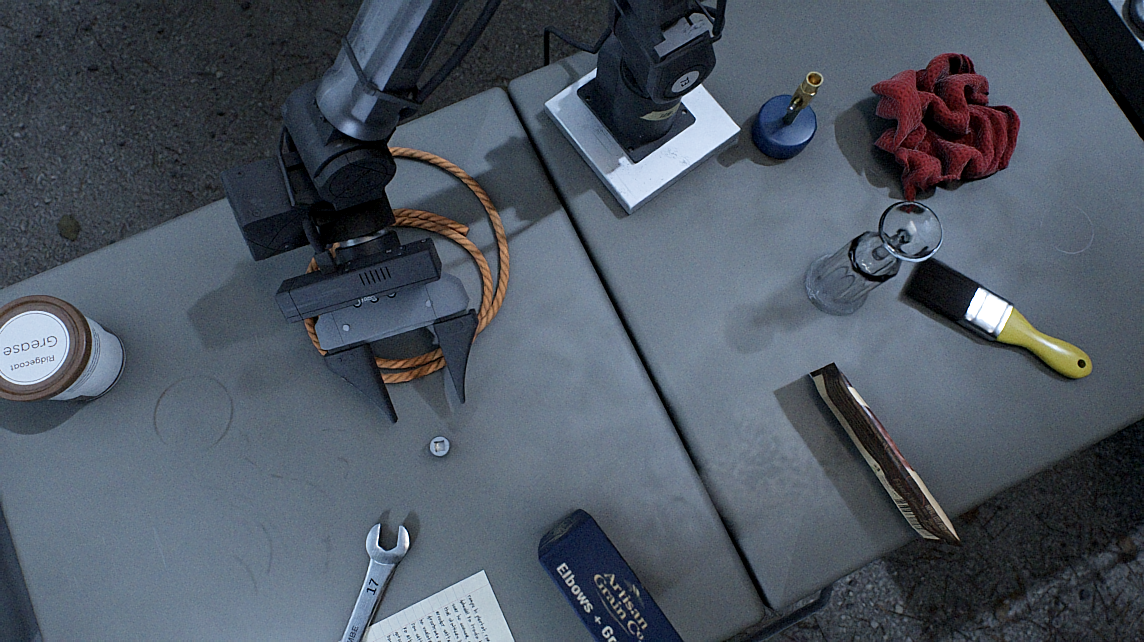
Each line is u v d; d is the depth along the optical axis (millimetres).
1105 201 738
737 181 731
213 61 1572
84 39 1575
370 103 452
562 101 725
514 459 664
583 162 731
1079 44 994
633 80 638
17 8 1587
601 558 446
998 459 676
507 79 1582
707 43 540
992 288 713
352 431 666
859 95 757
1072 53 775
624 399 679
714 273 709
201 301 689
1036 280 717
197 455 657
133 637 622
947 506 666
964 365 695
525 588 640
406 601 634
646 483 663
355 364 614
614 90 688
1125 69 960
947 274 701
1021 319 692
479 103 742
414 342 686
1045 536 1394
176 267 695
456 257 705
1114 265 722
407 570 640
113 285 690
